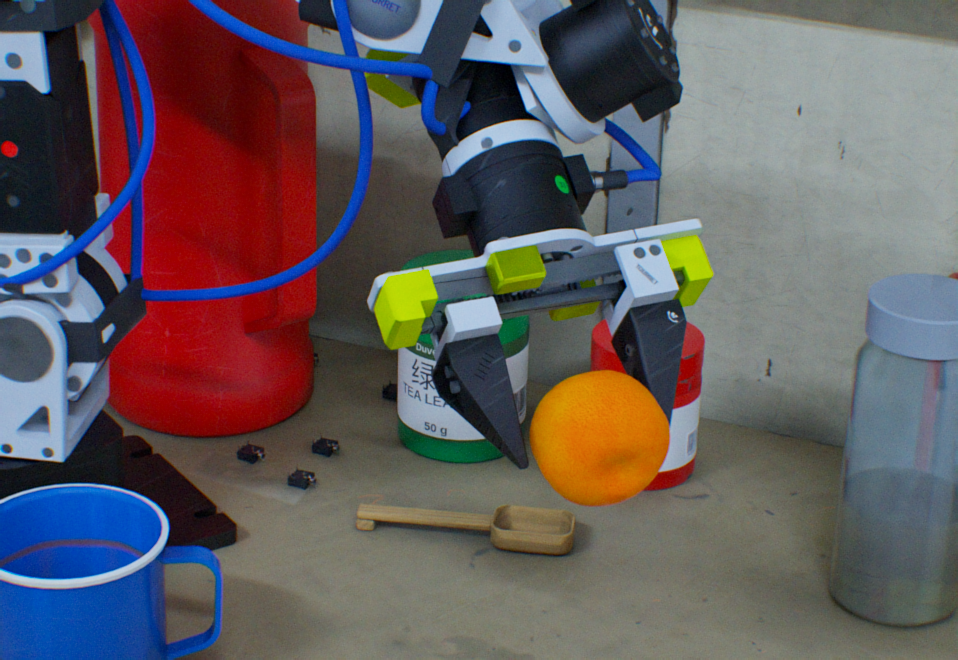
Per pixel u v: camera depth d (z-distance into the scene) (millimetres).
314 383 1397
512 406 1013
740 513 1263
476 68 1055
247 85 1241
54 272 1110
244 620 1147
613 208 1356
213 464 1298
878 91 1268
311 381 1366
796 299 1337
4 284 1115
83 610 1016
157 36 1221
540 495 1275
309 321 1484
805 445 1340
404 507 1234
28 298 1130
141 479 1259
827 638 1147
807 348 1347
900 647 1142
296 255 1249
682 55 1307
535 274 1015
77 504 1089
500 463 1309
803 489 1290
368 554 1210
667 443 1009
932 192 1278
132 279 1179
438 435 1301
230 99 1239
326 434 1335
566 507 1263
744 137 1311
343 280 1461
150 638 1049
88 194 1145
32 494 1081
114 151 1271
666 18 1297
